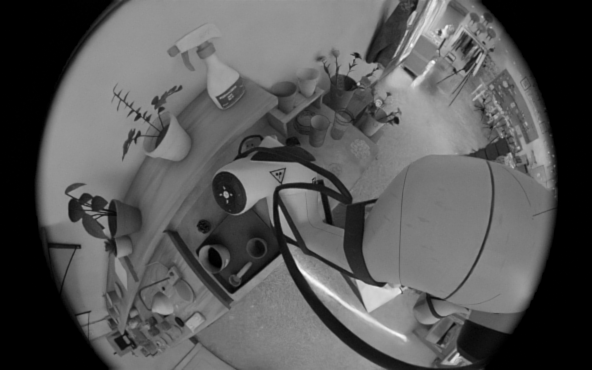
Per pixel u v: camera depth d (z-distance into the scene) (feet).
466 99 5.883
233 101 0.940
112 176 0.644
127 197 0.870
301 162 0.536
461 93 5.993
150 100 0.661
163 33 0.333
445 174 0.183
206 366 2.328
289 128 2.290
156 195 0.861
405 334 3.319
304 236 0.735
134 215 0.738
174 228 1.982
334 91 2.262
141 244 0.784
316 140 1.971
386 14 1.407
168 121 0.740
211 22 0.528
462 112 5.500
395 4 1.086
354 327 3.710
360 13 1.211
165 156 0.730
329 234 0.672
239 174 0.643
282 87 1.619
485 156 3.070
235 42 0.849
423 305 0.669
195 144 0.923
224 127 0.937
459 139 5.051
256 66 1.269
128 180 0.853
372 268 0.333
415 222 0.210
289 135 2.265
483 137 5.135
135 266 0.738
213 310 1.578
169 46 0.460
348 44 1.910
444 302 0.483
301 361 3.359
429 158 0.245
